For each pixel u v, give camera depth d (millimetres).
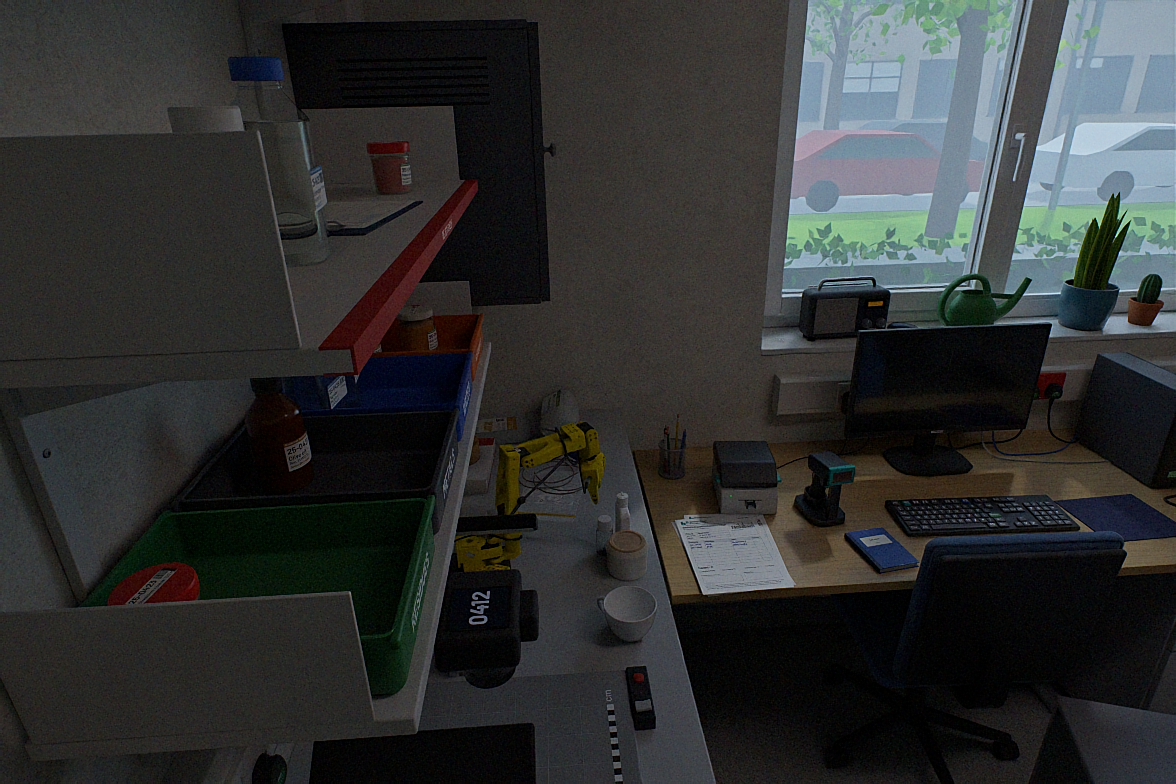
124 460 664
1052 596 1507
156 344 396
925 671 1609
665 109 1796
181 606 468
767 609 2477
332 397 926
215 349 400
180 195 366
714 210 1907
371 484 831
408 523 701
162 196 365
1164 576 1790
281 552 702
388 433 891
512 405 2098
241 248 378
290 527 692
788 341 2136
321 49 1139
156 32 754
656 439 2177
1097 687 2033
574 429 1314
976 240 2204
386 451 900
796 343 2117
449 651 734
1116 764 1307
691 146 1836
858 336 1882
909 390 1947
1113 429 2023
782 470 2045
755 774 1957
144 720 506
